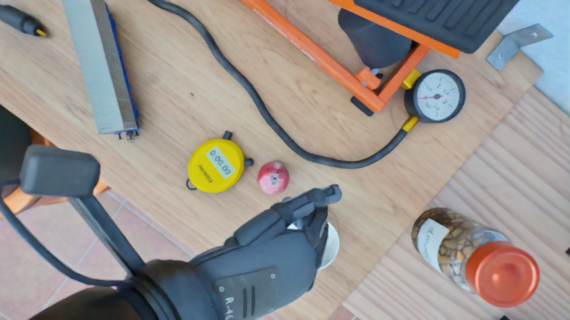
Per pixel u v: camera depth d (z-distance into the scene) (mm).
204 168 341
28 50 342
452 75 315
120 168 358
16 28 324
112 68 308
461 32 162
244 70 347
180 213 364
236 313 165
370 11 194
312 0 339
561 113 382
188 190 361
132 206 1220
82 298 128
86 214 129
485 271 280
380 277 403
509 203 394
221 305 160
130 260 142
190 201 363
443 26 166
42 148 120
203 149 339
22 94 347
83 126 352
